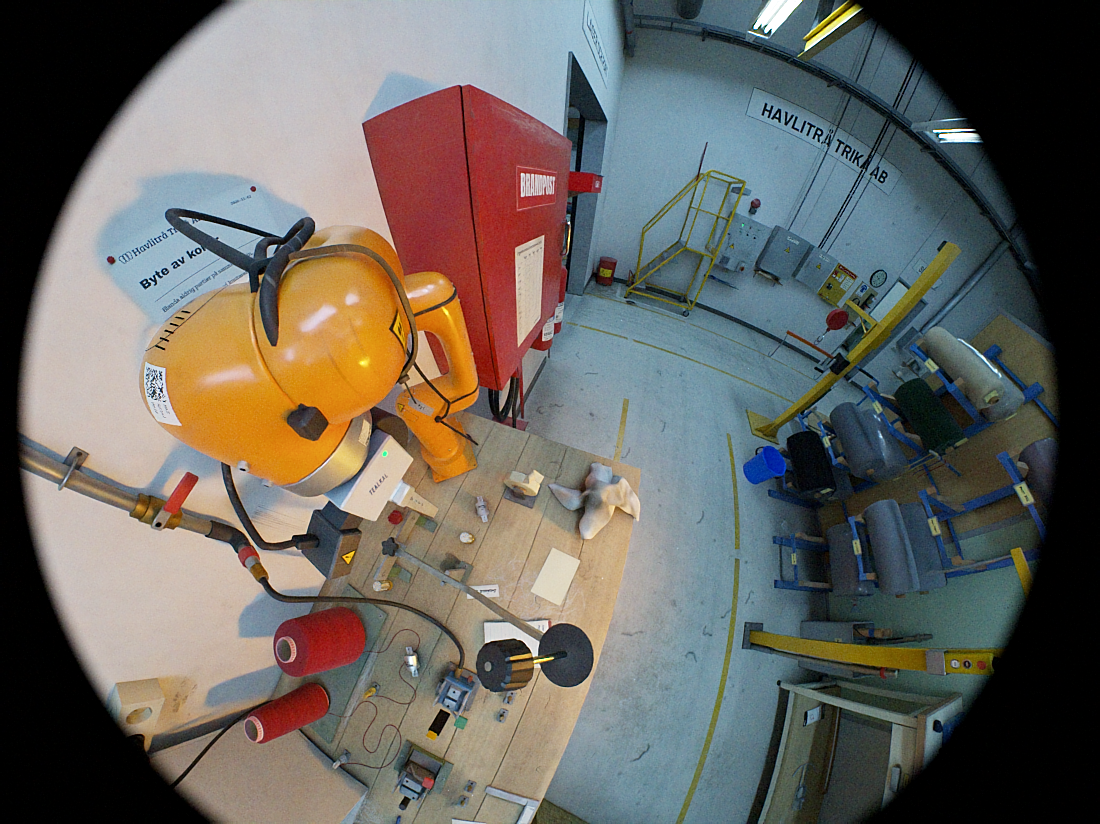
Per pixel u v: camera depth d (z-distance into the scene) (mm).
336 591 376
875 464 630
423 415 395
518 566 464
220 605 144
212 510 161
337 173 196
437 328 285
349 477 119
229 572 174
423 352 600
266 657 198
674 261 2471
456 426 589
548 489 576
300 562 324
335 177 197
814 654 415
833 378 1015
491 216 321
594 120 1294
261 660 185
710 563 1136
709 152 1525
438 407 399
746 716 516
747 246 2083
